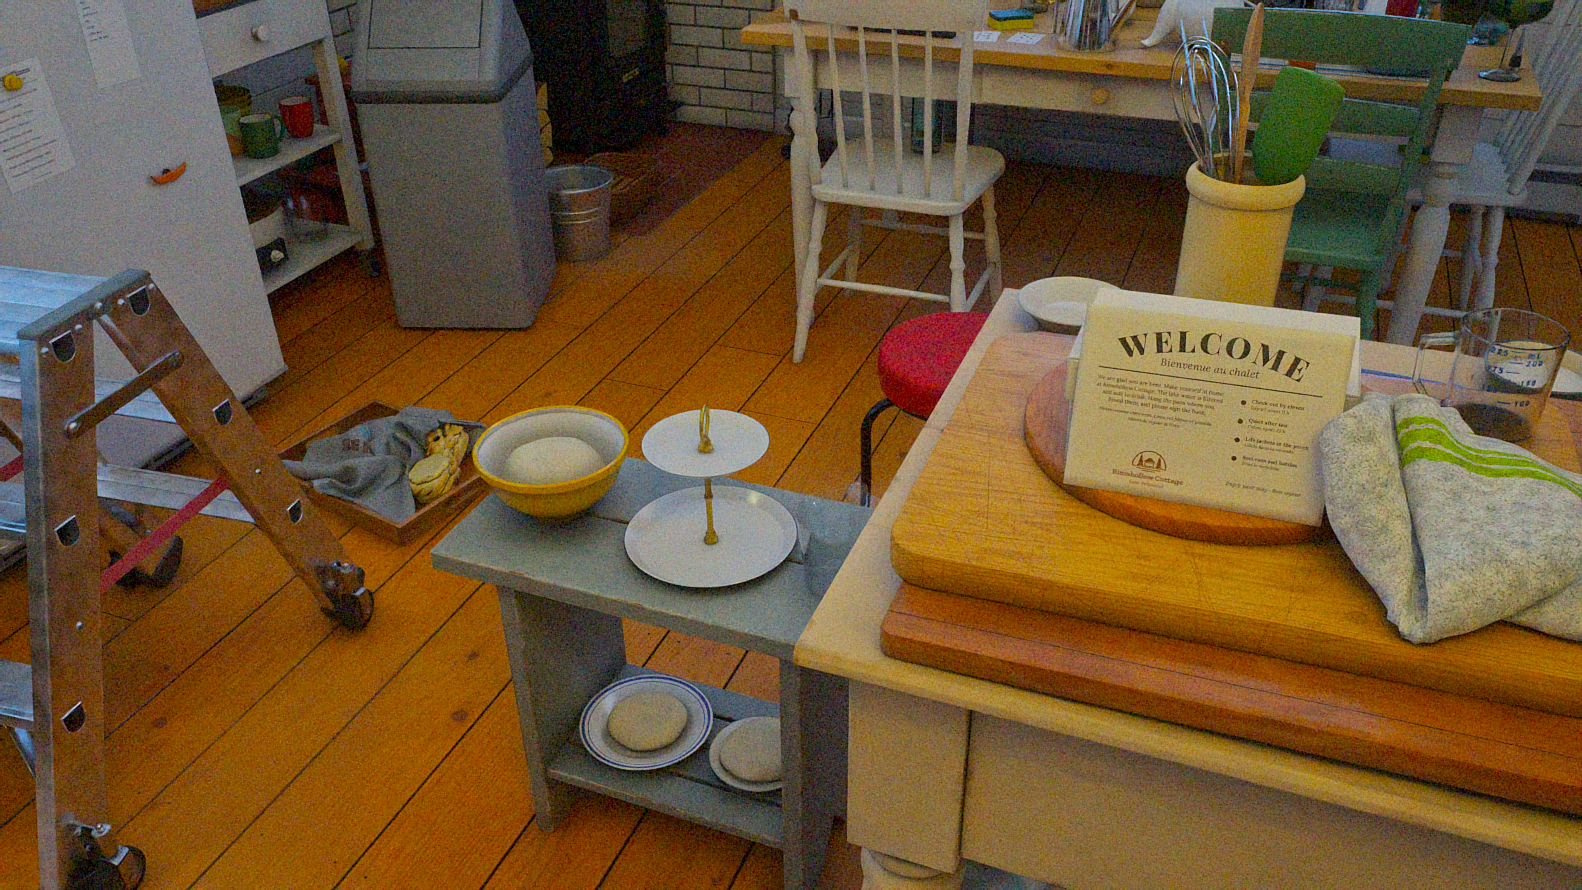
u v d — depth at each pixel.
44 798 1.647
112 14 2.291
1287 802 0.784
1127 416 0.835
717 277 3.503
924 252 3.628
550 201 3.509
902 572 0.844
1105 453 0.846
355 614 2.195
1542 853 0.684
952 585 0.828
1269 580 0.787
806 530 1.616
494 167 2.994
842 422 2.820
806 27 2.813
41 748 1.633
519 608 1.620
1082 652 0.778
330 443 2.663
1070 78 2.650
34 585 1.590
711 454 1.516
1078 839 0.868
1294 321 0.871
